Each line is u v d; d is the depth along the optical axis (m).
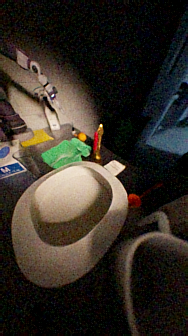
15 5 0.420
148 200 0.288
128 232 0.225
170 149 2.161
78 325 0.137
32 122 0.750
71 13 0.522
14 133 0.548
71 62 0.654
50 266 0.136
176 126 3.366
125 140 1.276
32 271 0.136
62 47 0.584
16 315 0.143
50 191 0.305
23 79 0.576
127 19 0.681
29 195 0.218
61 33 0.547
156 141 2.469
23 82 0.584
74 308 0.147
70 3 0.500
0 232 0.222
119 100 1.129
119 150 1.468
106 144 1.583
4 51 0.321
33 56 0.541
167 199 0.291
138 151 2.083
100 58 0.739
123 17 0.661
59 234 0.217
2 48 0.318
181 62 1.091
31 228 0.165
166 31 0.914
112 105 1.115
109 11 0.603
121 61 0.848
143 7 0.691
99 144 0.366
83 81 0.773
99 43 0.676
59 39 0.557
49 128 0.759
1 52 0.326
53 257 0.140
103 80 0.864
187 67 1.212
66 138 0.619
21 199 0.221
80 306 0.149
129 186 0.327
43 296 0.156
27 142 0.568
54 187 0.317
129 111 1.374
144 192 0.281
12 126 0.509
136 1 0.647
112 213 0.188
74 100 0.828
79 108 0.902
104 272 0.176
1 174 0.338
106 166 0.314
